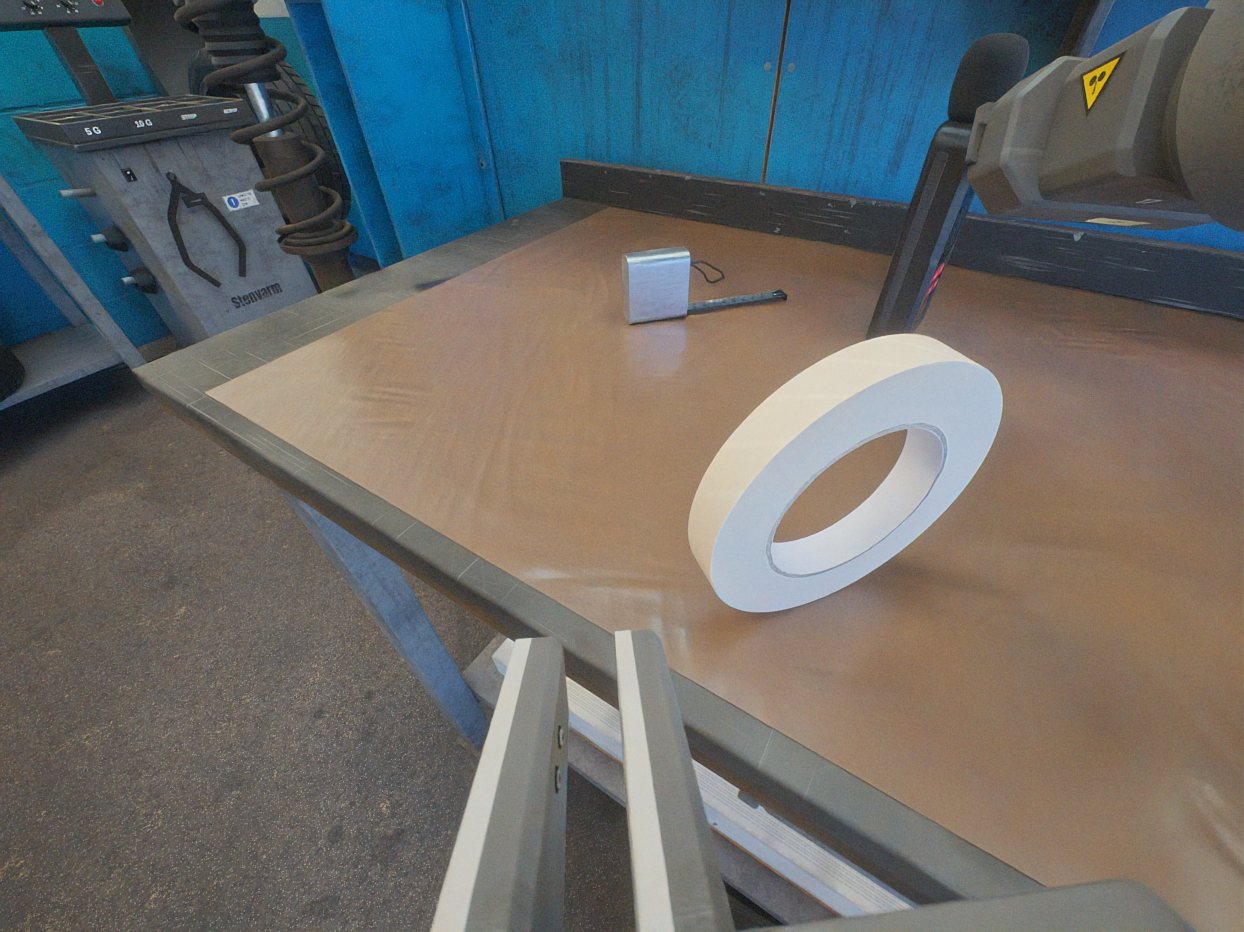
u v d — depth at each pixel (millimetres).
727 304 468
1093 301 465
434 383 375
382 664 1148
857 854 184
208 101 1696
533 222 660
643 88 635
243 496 1555
